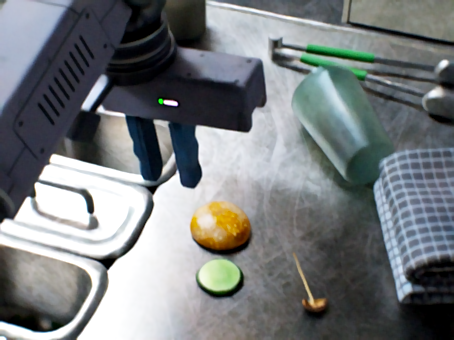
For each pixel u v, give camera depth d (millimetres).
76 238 875
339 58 1082
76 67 602
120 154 1042
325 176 947
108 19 623
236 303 821
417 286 802
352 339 793
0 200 557
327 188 934
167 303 820
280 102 1037
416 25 2263
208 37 1132
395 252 834
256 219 900
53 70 581
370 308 819
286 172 951
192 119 700
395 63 1068
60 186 881
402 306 821
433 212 813
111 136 1031
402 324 806
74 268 851
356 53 1074
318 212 908
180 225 892
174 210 907
